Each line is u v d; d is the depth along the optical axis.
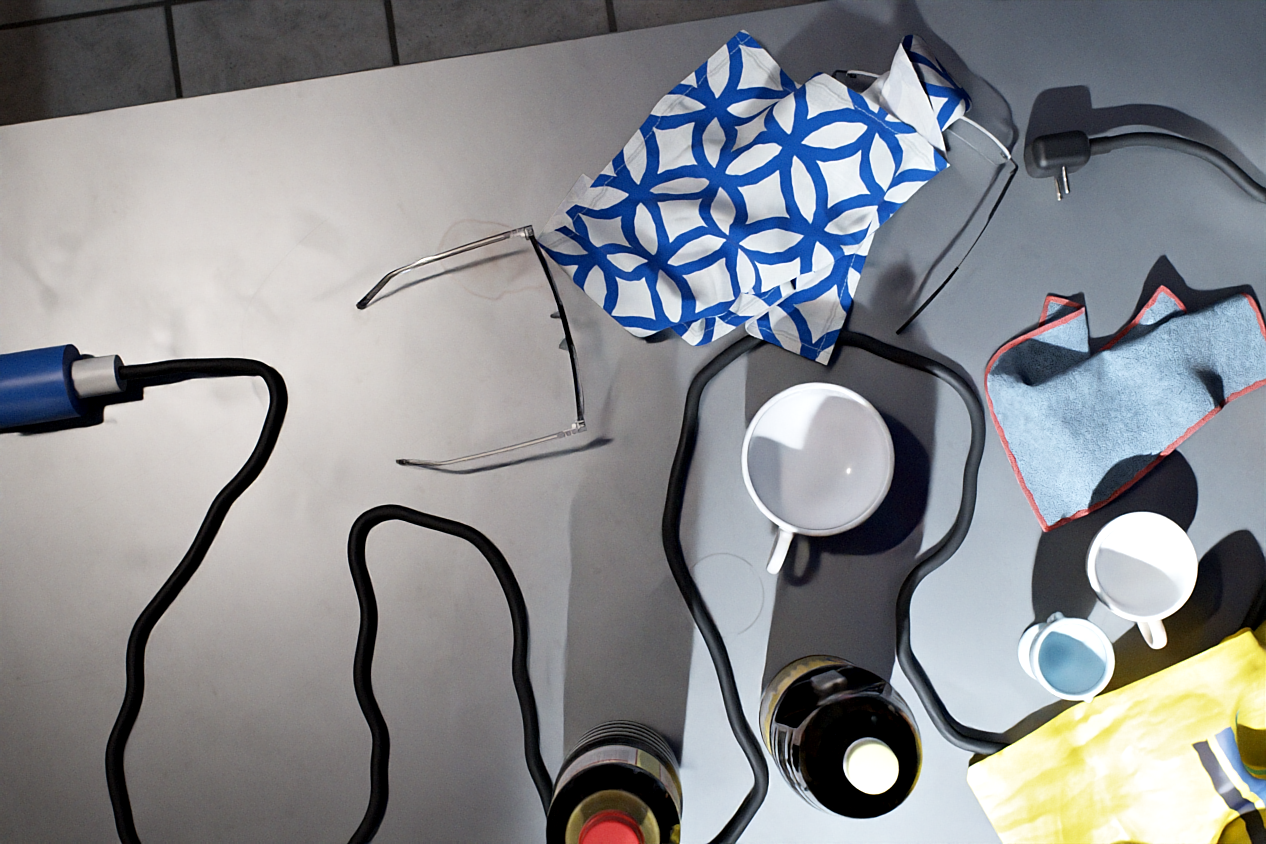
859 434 1.066
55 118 1.103
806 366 1.088
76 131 1.103
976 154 1.098
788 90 1.097
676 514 1.074
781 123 1.055
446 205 1.097
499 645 1.075
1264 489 1.080
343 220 1.097
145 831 1.066
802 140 1.056
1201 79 1.101
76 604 1.078
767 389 1.087
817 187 1.058
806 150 1.057
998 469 1.082
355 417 1.087
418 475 1.083
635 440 1.085
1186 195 1.095
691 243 1.072
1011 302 1.090
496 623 1.076
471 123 1.102
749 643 1.074
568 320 1.091
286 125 1.102
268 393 1.088
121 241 1.097
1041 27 1.105
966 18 1.105
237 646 1.075
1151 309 1.069
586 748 0.952
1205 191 1.095
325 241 1.096
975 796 1.065
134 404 1.088
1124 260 1.092
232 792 1.068
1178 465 1.081
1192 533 1.078
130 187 1.099
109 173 1.100
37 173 1.100
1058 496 1.076
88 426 1.087
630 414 1.086
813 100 1.050
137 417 1.087
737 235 1.050
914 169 1.080
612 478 1.083
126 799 1.068
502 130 1.101
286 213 1.097
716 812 1.066
